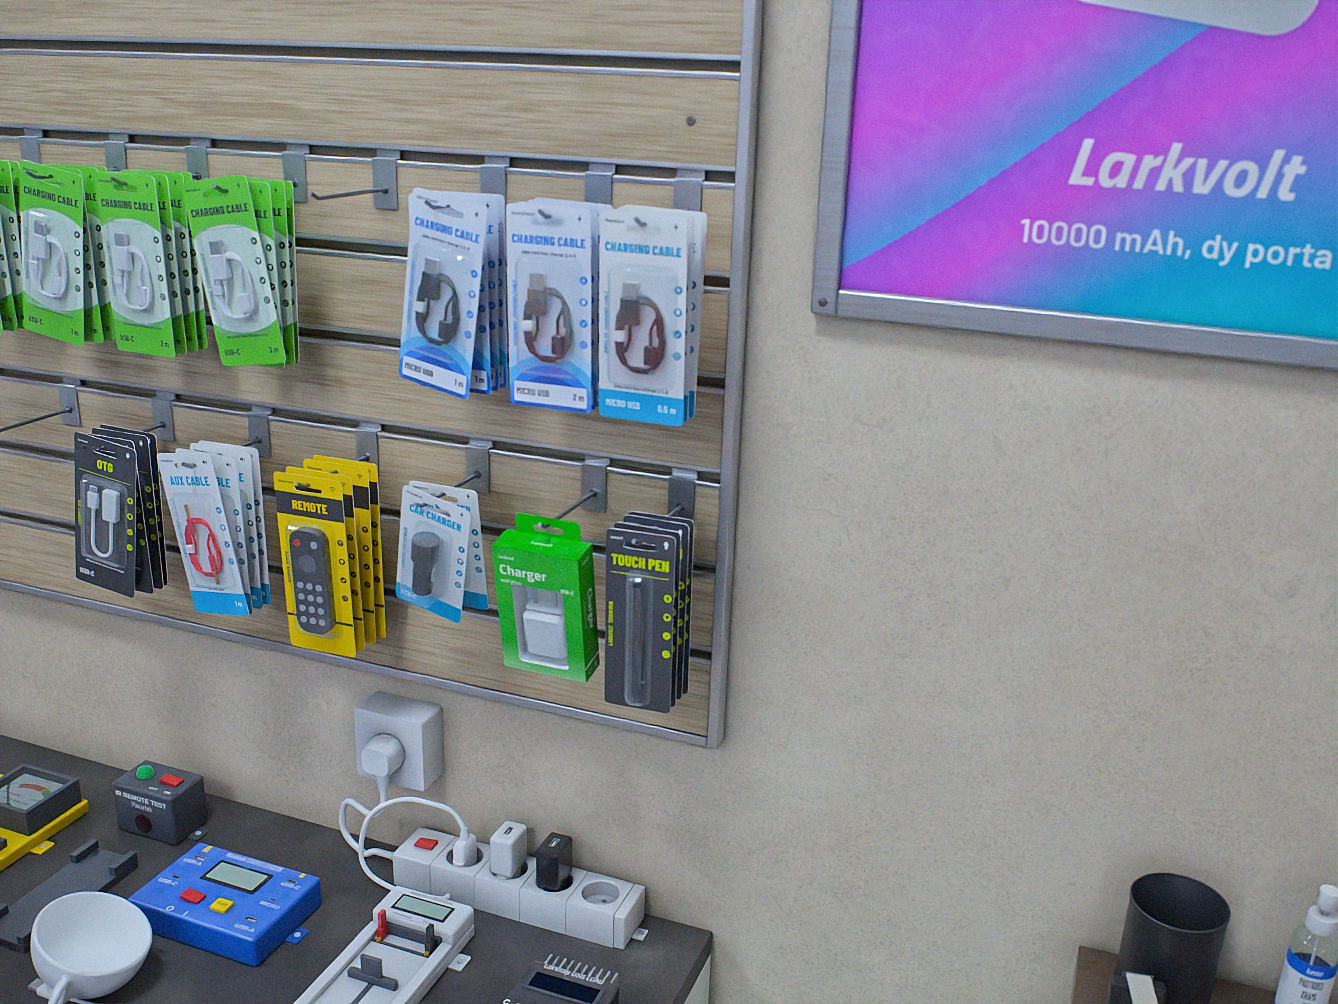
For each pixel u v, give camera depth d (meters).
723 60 0.996
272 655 1.384
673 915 1.298
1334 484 0.951
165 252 1.143
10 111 1.260
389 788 1.382
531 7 1.038
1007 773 1.118
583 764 1.279
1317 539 0.967
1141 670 1.047
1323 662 0.993
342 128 1.134
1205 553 1.000
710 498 1.117
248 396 1.262
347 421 1.245
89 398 1.338
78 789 1.422
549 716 1.276
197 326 1.192
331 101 1.129
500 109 1.075
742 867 1.249
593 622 1.092
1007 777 1.119
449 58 1.092
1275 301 0.921
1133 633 1.040
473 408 1.174
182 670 1.440
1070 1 0.909
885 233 1.006
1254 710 1.024
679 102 1.019
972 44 0.941
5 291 1.230
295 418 1.256
